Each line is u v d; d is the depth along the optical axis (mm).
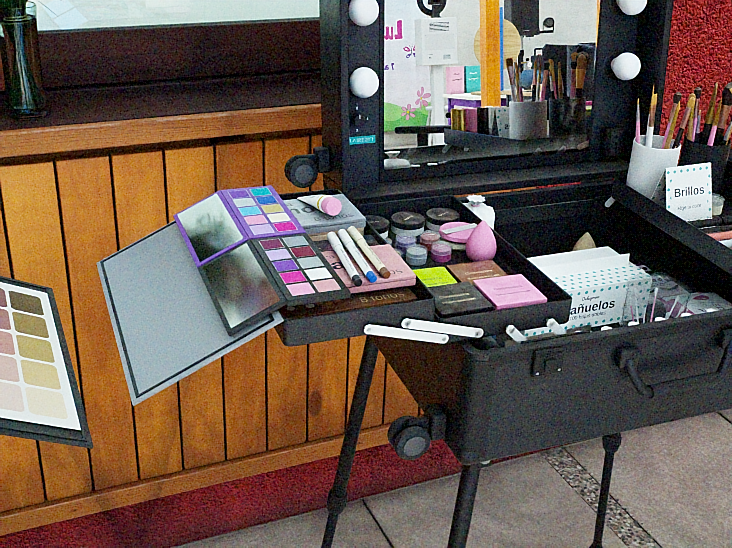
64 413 922
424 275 1194
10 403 896
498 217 1474
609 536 2122
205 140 1684
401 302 1077
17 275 1613
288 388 1958
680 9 1957
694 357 1199
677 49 2000
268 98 1691
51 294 1157
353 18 1382
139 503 1950
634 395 1190
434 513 2168
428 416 1160
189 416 1888
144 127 1555
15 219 1569
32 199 1566
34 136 1489
